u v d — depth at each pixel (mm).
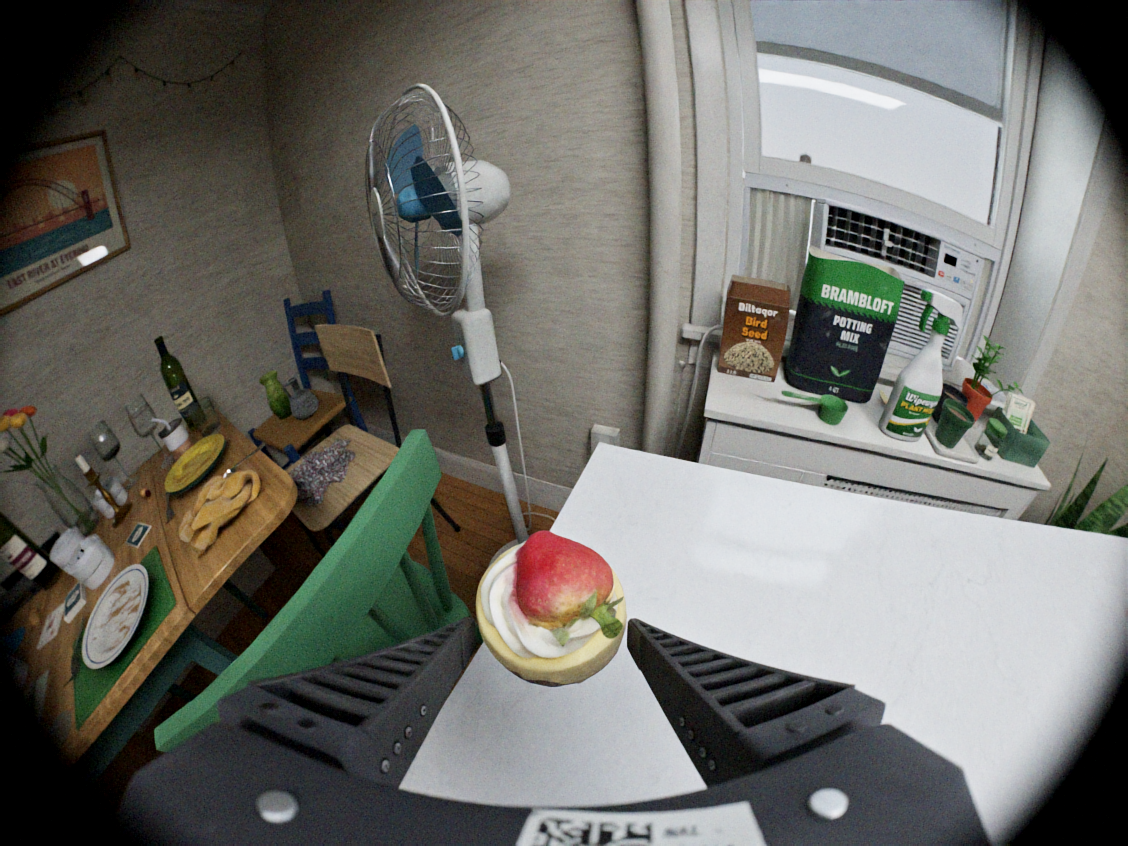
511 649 128
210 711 98
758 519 278
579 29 433
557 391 1021
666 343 702
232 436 596
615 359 885
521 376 1045
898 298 406
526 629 132
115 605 178
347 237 1012
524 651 128
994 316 449
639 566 257
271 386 1080
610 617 130
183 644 238
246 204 910
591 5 386
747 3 357
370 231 958
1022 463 300
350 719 52
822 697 55
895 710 108
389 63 575
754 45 435
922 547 206
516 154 667
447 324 1050
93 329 415
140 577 230
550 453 1184
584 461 1138
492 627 140
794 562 236
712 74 411
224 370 1038
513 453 1267
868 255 546
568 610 128
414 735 64
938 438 414
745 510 289
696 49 385
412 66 573
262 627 837
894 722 101
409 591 614
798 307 558
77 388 381
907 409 409
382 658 85
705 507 298
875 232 508
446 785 121
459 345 615
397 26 490
